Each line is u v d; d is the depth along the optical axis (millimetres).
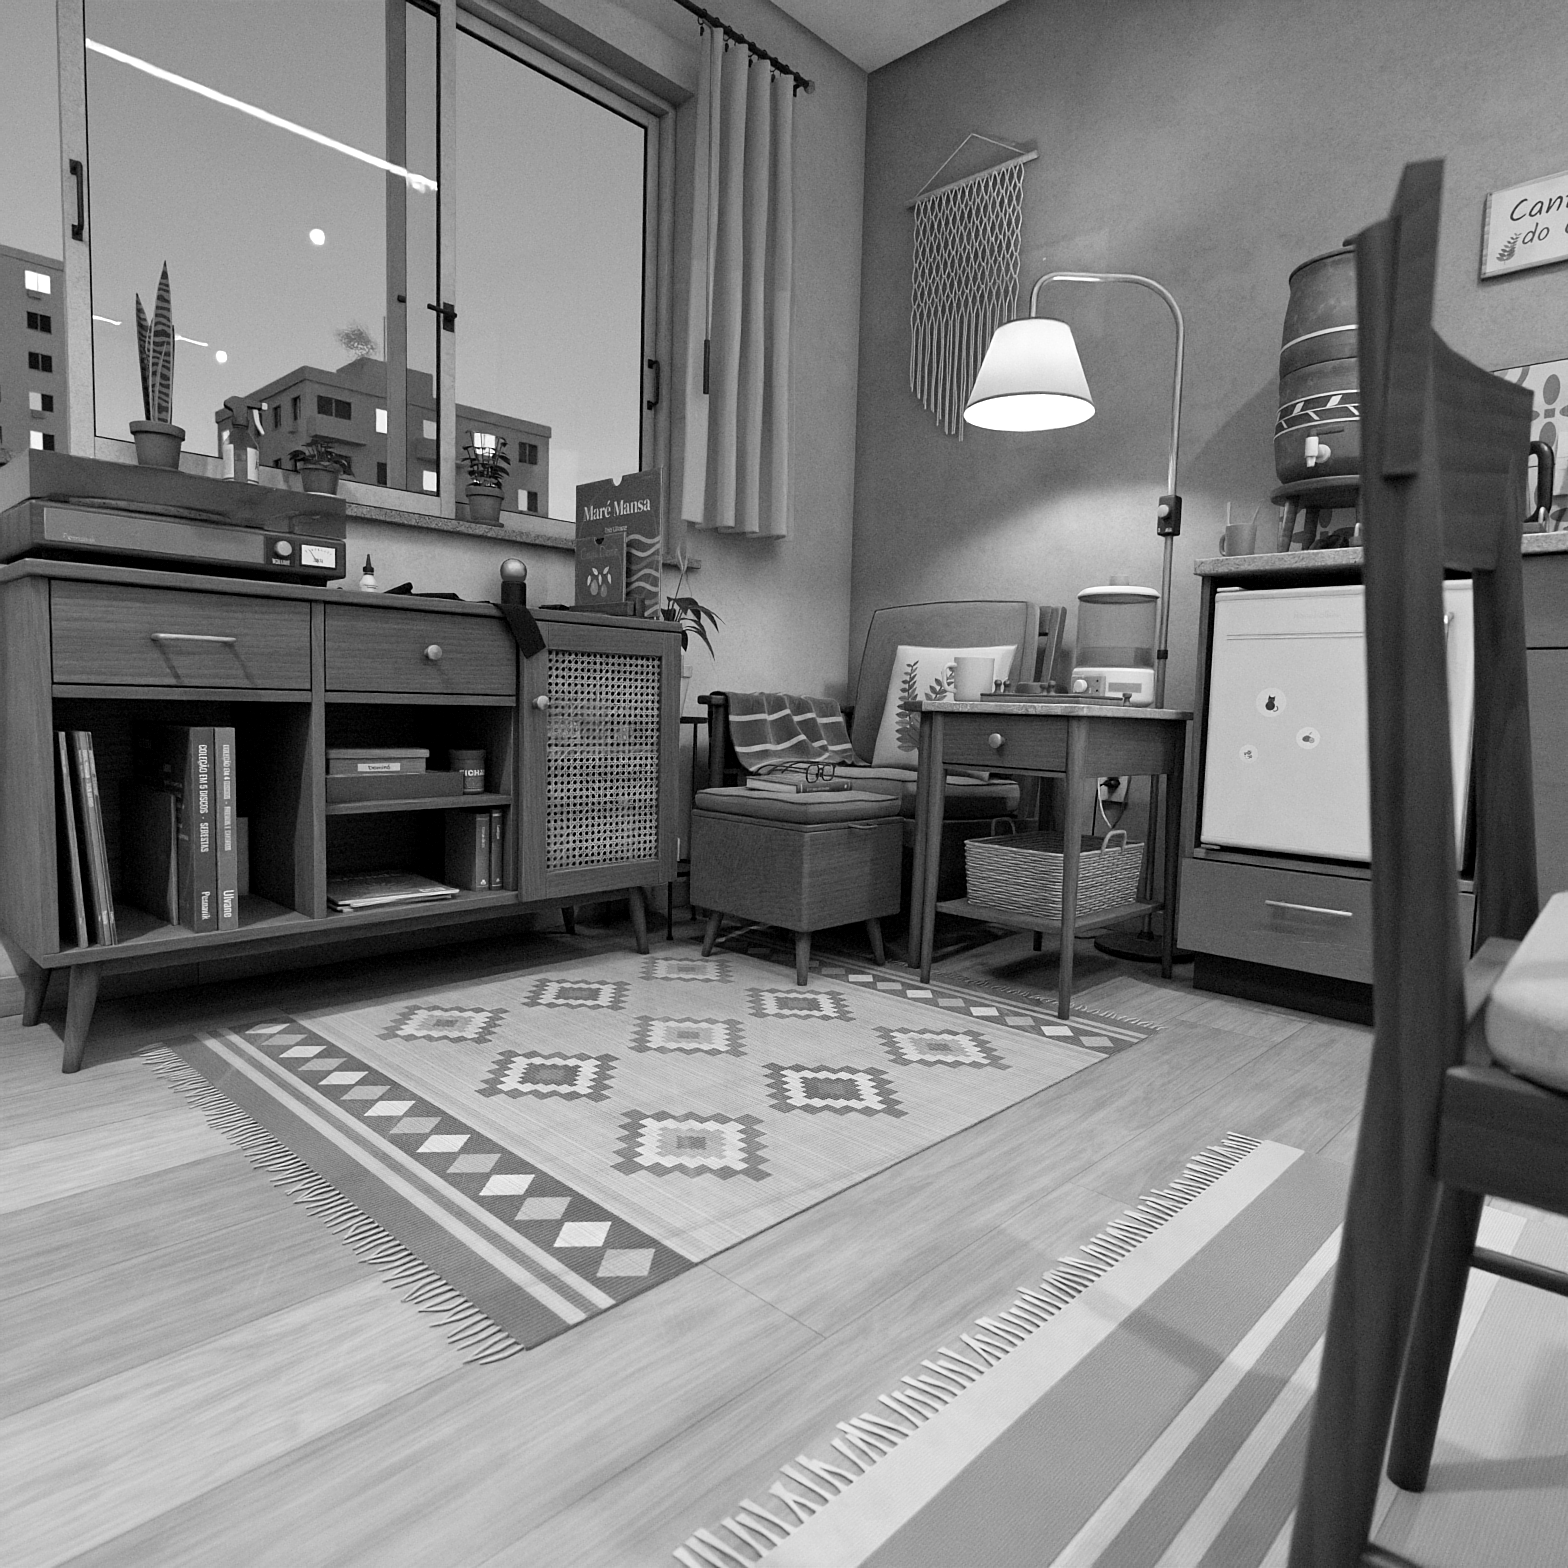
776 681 3042
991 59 2828
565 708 2009
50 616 1411
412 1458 764
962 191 2909
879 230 3118
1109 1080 1586
